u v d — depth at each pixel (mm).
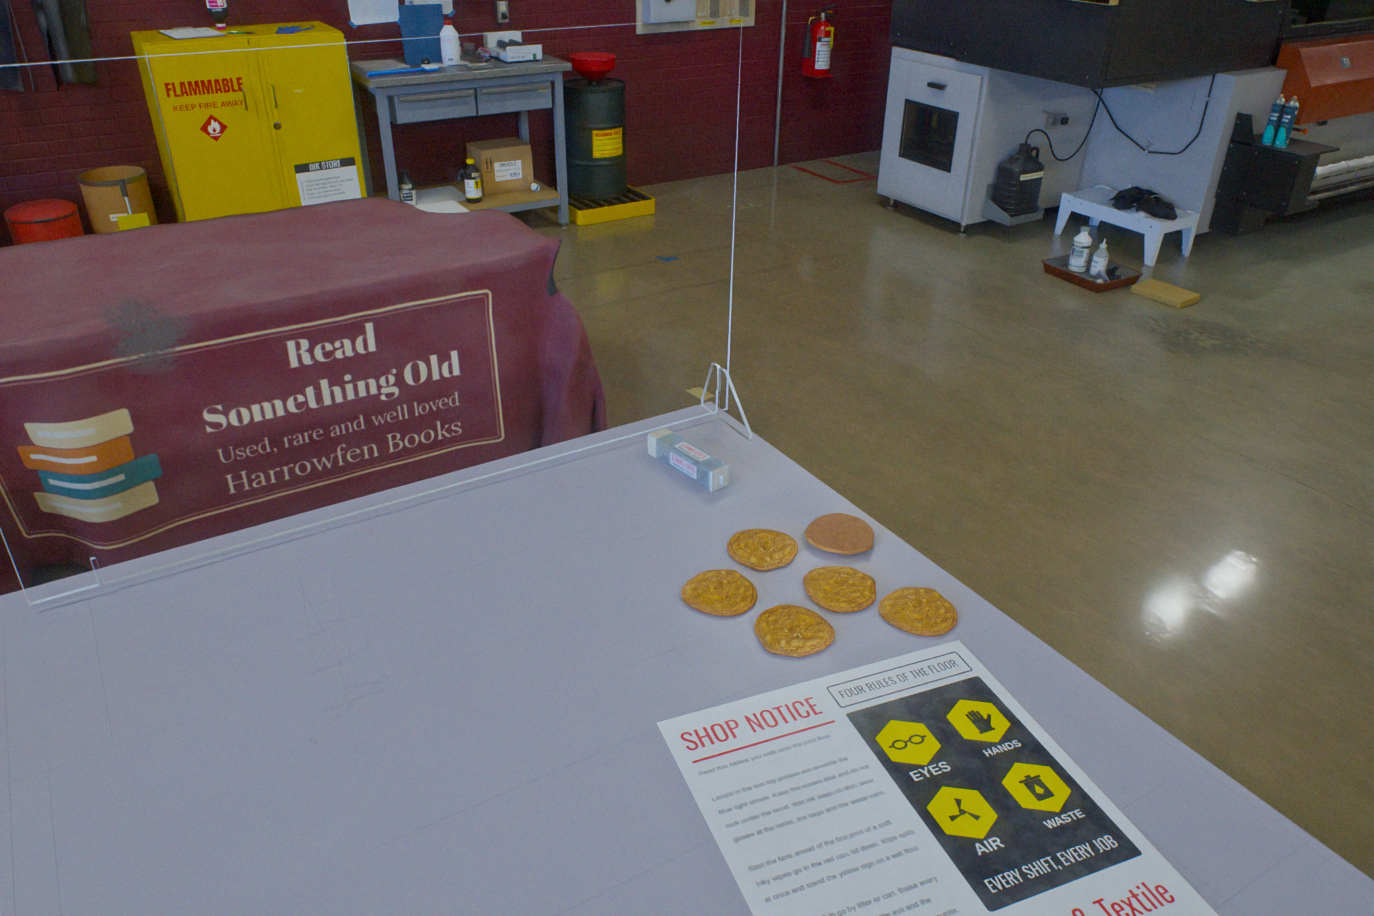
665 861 1080
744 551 1551
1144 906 1040
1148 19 4770
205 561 1531
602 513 1658
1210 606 2916
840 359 4348
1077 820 1133
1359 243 5819
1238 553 3145
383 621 1415
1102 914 1031
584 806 1142
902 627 1411
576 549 1570
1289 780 2359
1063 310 4869
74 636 1379
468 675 1324
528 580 1501
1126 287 5150
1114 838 1113
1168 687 2623
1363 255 5636
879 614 1443
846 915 1026
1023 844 1104
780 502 1694
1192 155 5461
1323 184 6285
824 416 3894
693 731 1242
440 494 1702
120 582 1483
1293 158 5110
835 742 1229
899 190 6087
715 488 1721
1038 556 3117
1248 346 4524
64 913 1018
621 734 1237
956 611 1444
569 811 1136
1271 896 1053
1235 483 3507
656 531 1616
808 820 1128
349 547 1567
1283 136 5168
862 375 4214
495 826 1117
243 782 1165
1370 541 3212
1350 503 3405
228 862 1072
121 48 4837
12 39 4592
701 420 1941
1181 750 1227
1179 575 3042
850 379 4179
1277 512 3351
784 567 1537
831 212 6204
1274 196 5237
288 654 1354
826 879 1063
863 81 7243
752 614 1439
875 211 6235
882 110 7449
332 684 1306
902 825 1124
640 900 1039
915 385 4139
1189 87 5381
